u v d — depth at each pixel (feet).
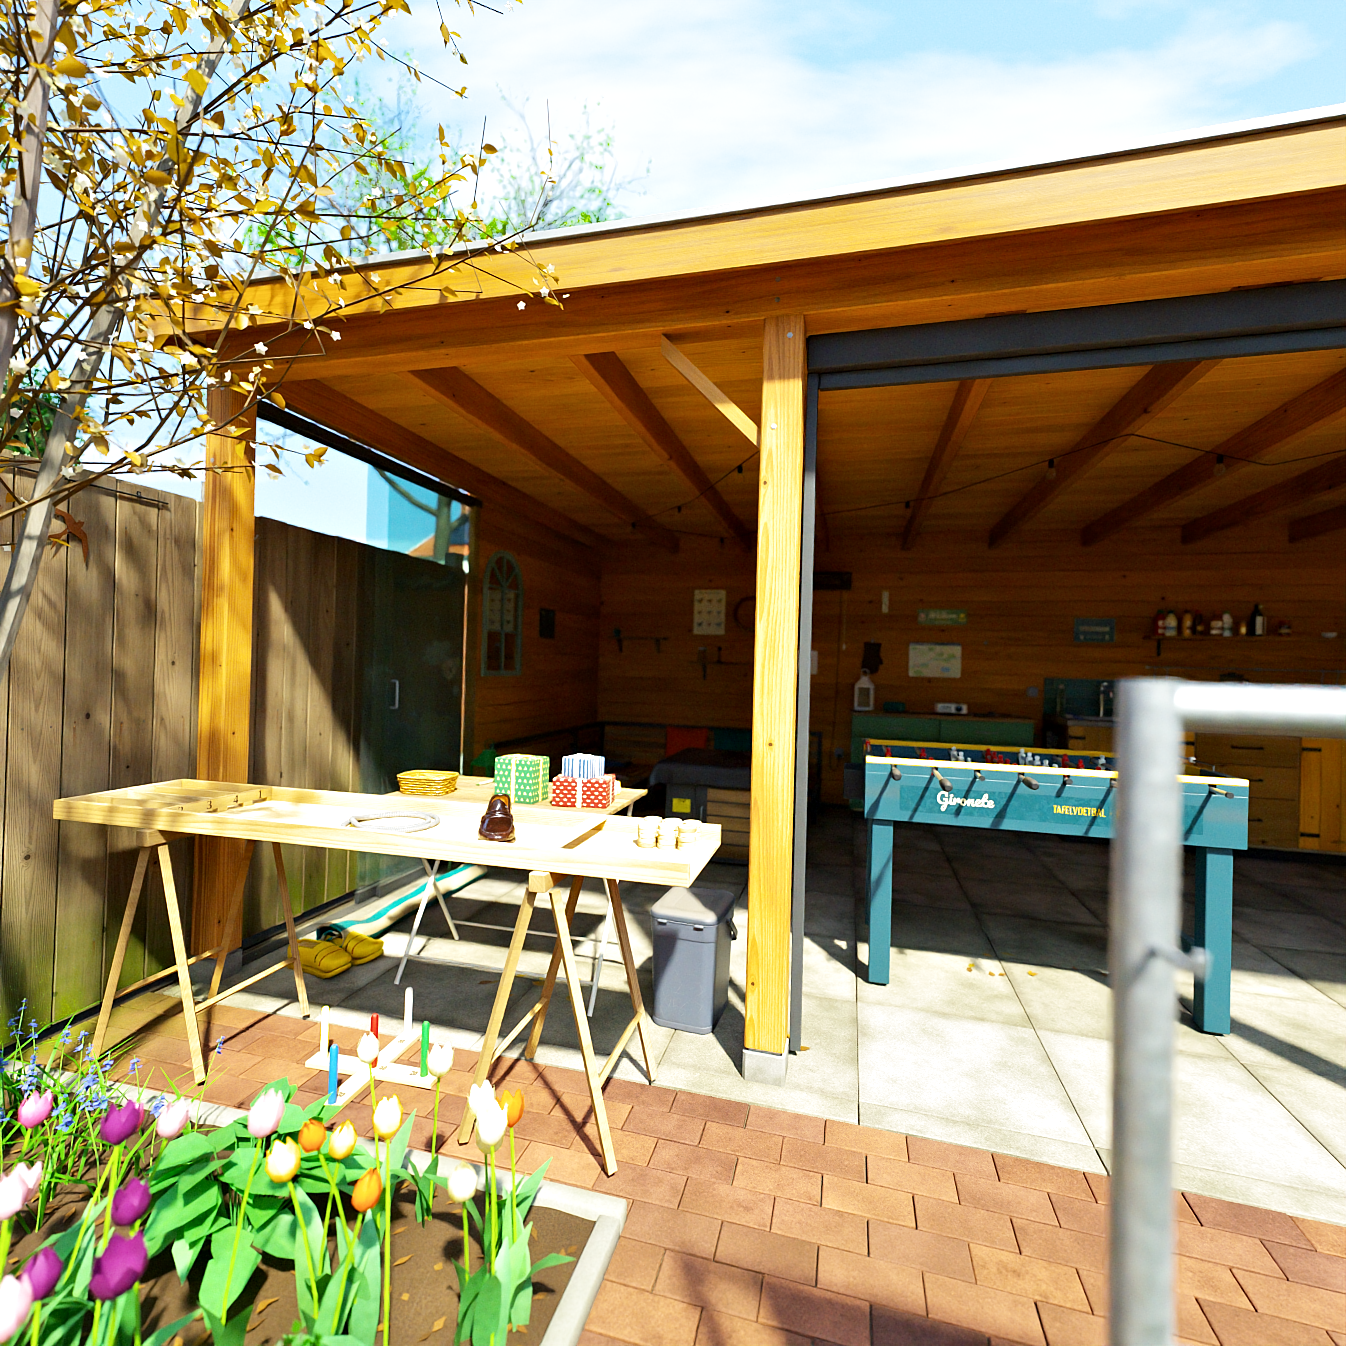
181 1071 6.666
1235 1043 7.717
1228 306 6.100
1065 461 12.235
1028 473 13.502
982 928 10.944
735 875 13.228
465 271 6.967
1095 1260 4.813
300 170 4.639
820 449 12.331
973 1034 7.691
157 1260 4.530
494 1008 5.642
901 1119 6.207
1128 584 18.041
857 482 14.434
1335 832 15.102
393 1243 4.688
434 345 7.688
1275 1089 6.887
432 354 7.760
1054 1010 8.306
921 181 5.806
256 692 9.537
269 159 5.254
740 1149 5.765
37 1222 4.761
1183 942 8.521
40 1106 4.236
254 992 8.220
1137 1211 1.690
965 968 9.387
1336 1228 5.195
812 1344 4.189
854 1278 4.598
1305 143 5.164
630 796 8.742
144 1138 5.186
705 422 11.119
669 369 9.171
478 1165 5.326
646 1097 6.413
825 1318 4.315
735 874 13.291
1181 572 17.740
